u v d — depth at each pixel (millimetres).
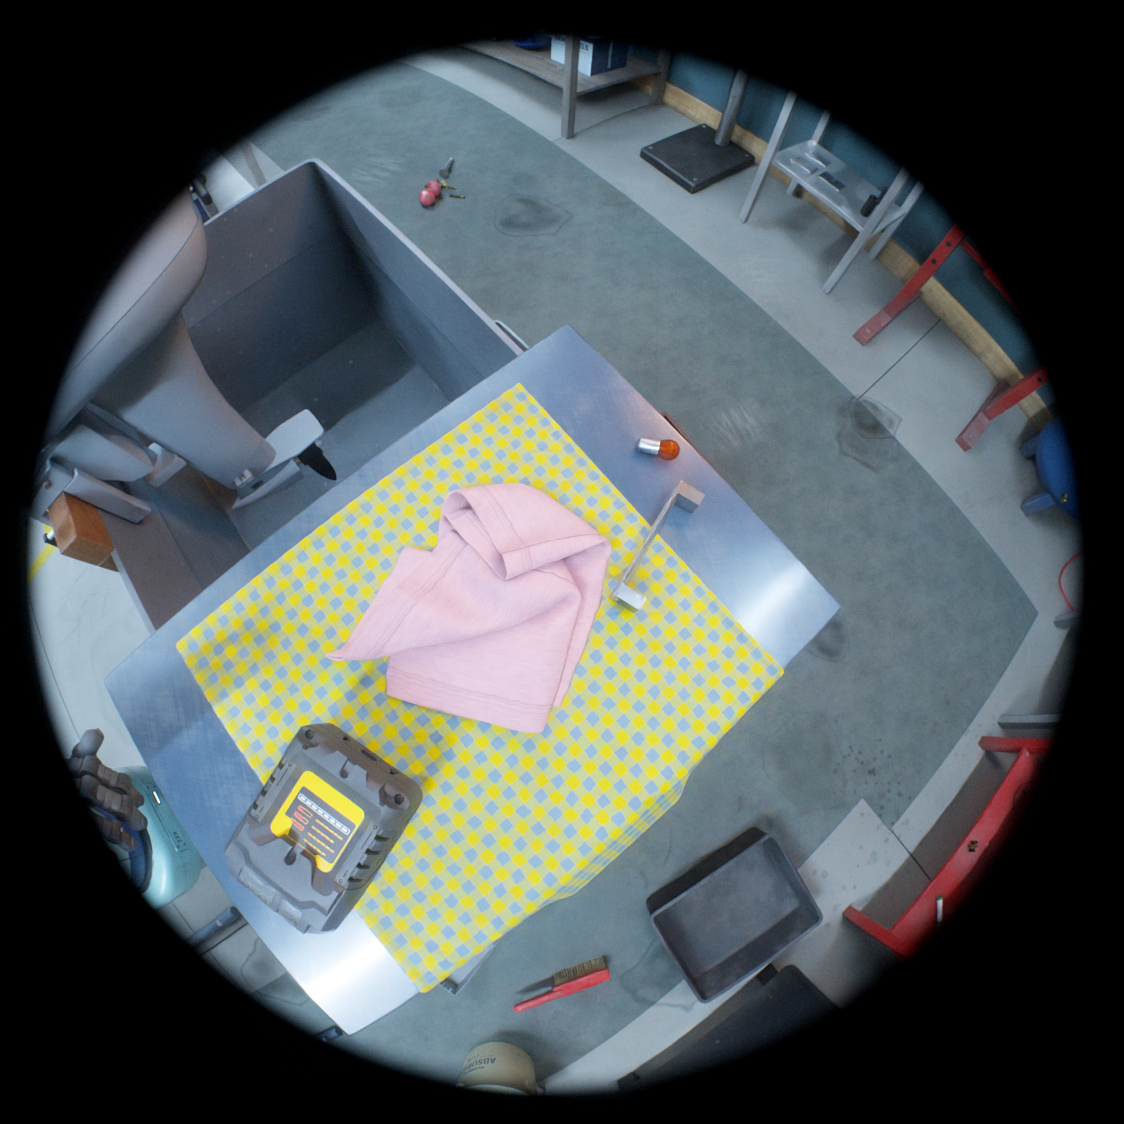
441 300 831
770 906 1232
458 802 420
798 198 1889
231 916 1143
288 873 320
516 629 444
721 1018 1151
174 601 705
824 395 1632
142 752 417
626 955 1197
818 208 1868
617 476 501
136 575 649
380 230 827
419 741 431
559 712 442
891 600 1460
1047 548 1531
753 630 467
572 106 1770
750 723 1358
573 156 1892
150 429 672
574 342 539
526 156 1883
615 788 427
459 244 1742
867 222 1413
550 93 2023
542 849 413
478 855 410
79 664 1320
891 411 1631
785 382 1638
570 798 424
